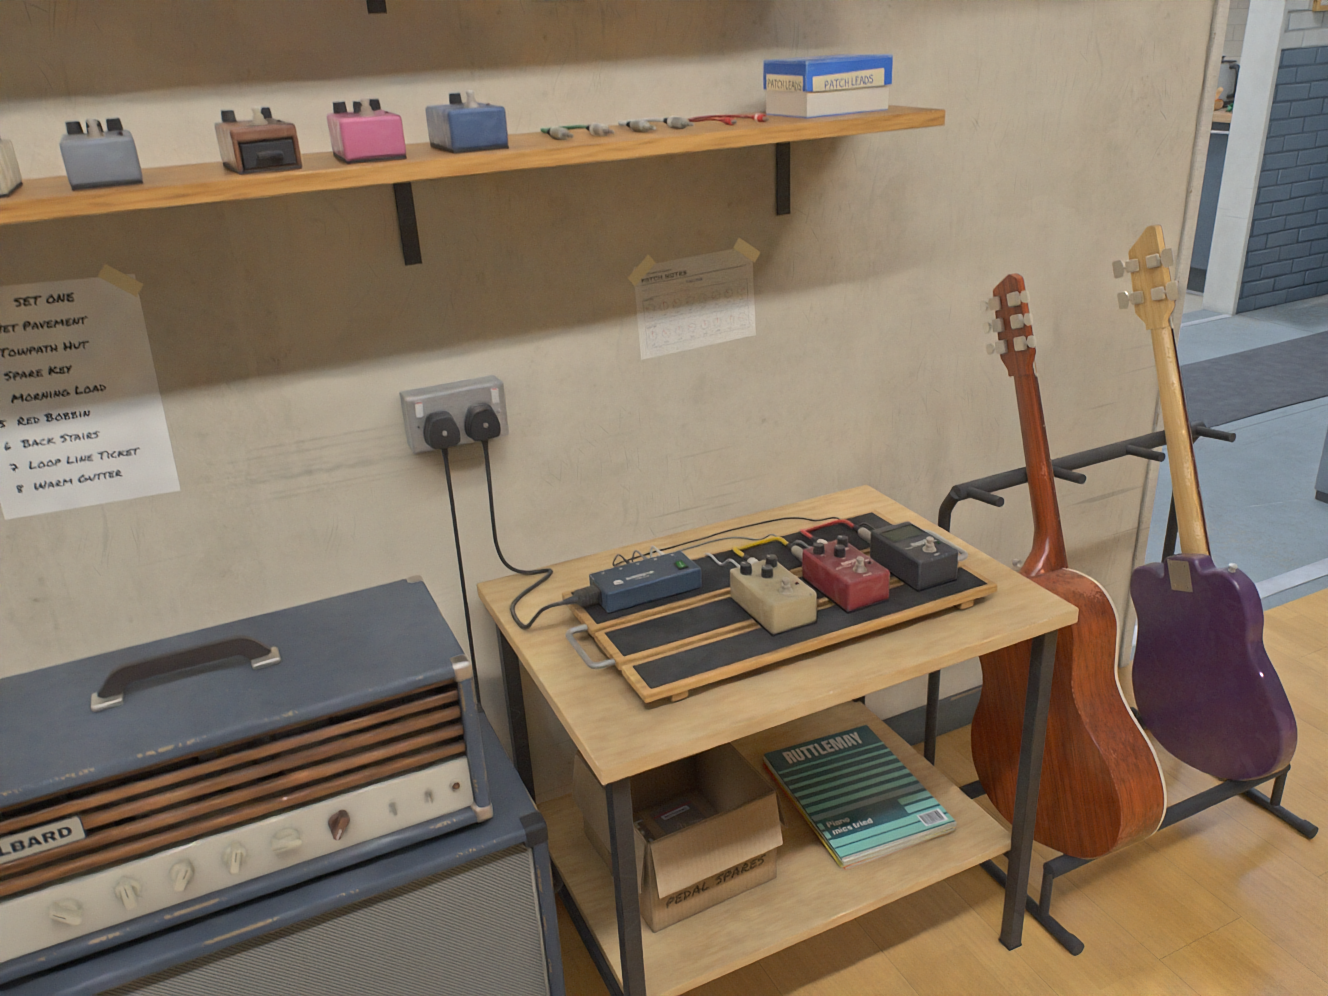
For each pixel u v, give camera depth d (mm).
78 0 1223
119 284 1341
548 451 1685
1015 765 1879
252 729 1150
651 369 1713
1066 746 1750
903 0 1678
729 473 1851
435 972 1364
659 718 1331
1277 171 5005
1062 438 2182
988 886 1923
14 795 1065
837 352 1861
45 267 1301
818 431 1904
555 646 1496
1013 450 2133
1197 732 2003
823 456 1928
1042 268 1998
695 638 1440
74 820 1112
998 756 1918
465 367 1577
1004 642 1478
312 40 1340
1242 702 1889
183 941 1193
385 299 1492
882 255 1830
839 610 1487
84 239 1309
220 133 1233
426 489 1618
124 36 1254
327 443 1528
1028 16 1789
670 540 1782
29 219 1091
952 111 1789
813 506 1878
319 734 1201
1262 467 3545
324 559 1587
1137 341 2177
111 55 1255
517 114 1482
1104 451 1915
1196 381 4339
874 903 1622
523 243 1550
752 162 1663
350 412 1527
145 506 1450
